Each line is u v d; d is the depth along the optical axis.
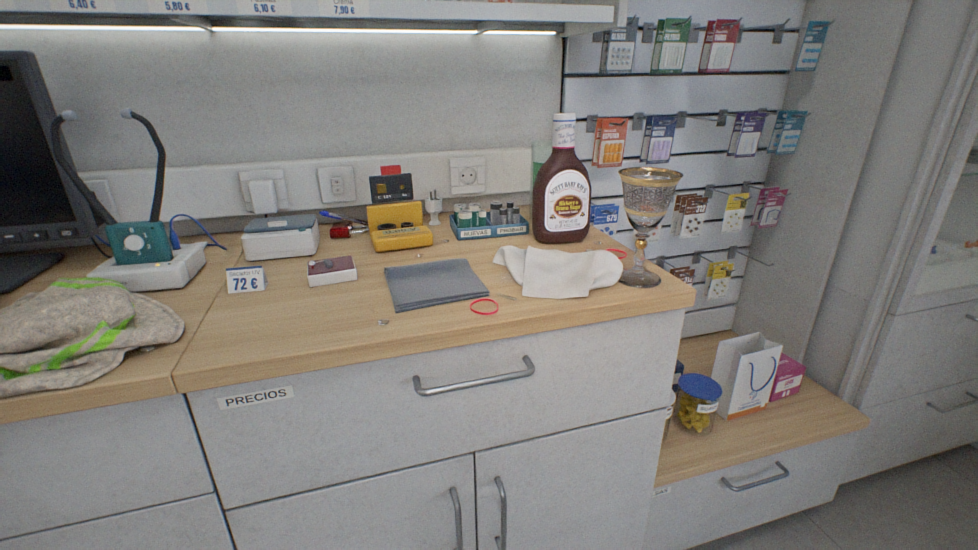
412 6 0.684
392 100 0.944
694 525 1.081
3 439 0.487
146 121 0.635
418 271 0.722
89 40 0.774
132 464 0.539
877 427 1.225
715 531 1.117
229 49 0.834
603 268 0.707
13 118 0.653
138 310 0.602
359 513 0.667
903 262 1.030
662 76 1.093
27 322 0.488
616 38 0.920
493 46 0.961
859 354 1.123
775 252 1.297
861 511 1.310
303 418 0.581
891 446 1.285
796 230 1.225
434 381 0.618
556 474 0.757
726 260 1.369
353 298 0.660
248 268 0.685
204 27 0.752
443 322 0.594
